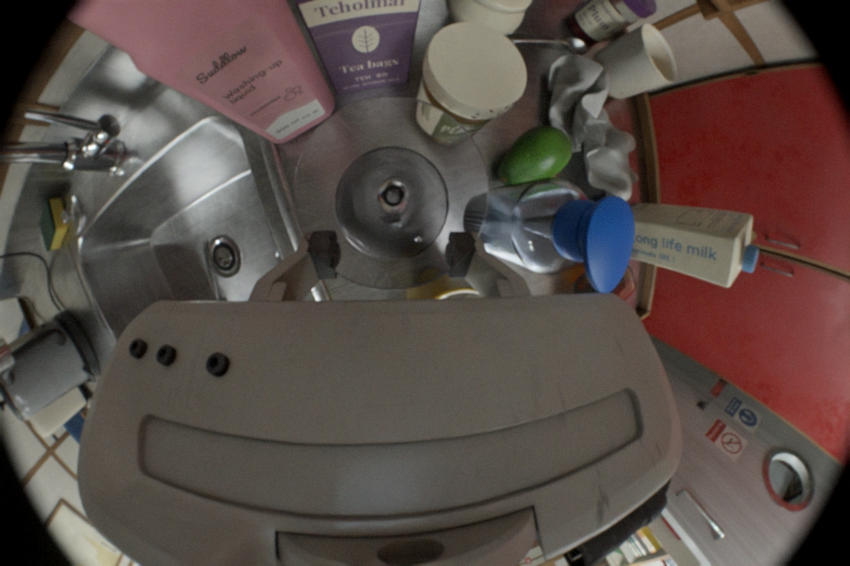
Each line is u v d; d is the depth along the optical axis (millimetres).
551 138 170
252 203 329
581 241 98
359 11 78
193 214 305
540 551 2055
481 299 67
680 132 434
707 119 318
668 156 523
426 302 63
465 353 54
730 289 417
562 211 107
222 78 65
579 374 53
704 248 143
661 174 583
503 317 62
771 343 260
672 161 516
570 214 101
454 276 106
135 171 135
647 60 118
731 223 119
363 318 57
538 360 55
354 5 72
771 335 262
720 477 254
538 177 197
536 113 211
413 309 61
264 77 84
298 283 83
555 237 113
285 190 194
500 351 55
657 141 539
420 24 157
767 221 243
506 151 222
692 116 363
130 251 241
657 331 793
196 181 245
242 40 52
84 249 136
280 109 122
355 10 76
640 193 270
